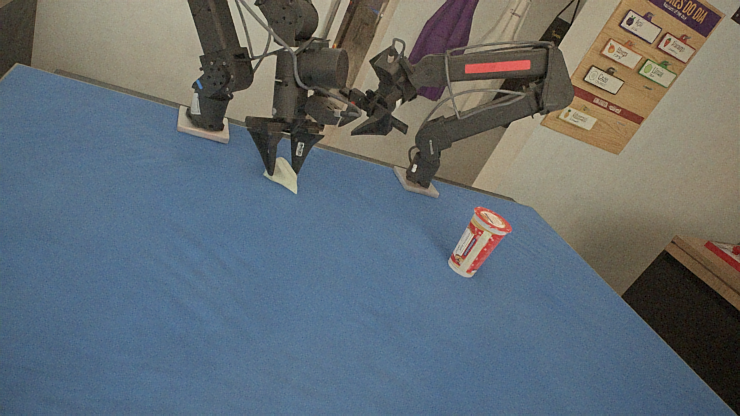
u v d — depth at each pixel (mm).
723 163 2373
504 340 686
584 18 1821
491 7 2846
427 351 593
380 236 791
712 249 1694
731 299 1533
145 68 1406
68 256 481
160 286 499
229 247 601
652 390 744
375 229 805
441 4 2755
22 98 688
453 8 2770
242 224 654
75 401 366
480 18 2867
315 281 616
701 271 1628
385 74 883
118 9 1302
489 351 648
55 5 1259
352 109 913
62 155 615
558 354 716
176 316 475
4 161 560
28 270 448
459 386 564
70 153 626
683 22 1805
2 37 1051
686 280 1665
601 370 730
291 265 623
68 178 582
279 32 711
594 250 2503
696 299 1624
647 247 2615
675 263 1757
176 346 446
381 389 508
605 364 750
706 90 2058
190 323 475
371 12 4220
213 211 651
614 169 2189
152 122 791
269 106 1574
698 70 1981
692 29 1835
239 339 484
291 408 442
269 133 716
